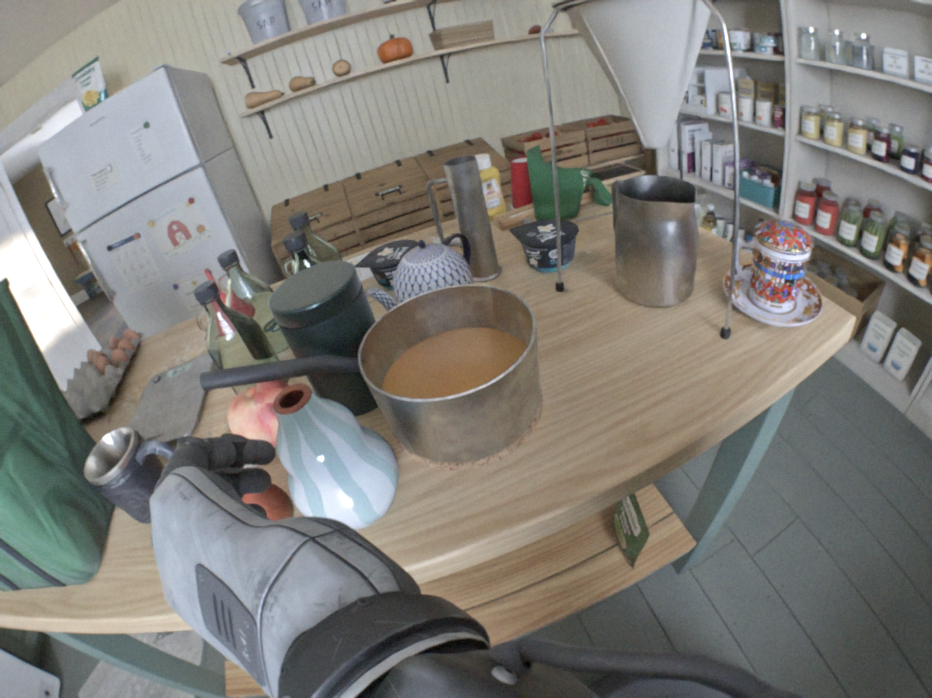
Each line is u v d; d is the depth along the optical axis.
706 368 0.414
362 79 2.205
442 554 0.329
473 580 0.872
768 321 0.411
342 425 0.319
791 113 1.088
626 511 0.778
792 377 0.371
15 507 0.253
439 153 2.414
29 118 1.579
